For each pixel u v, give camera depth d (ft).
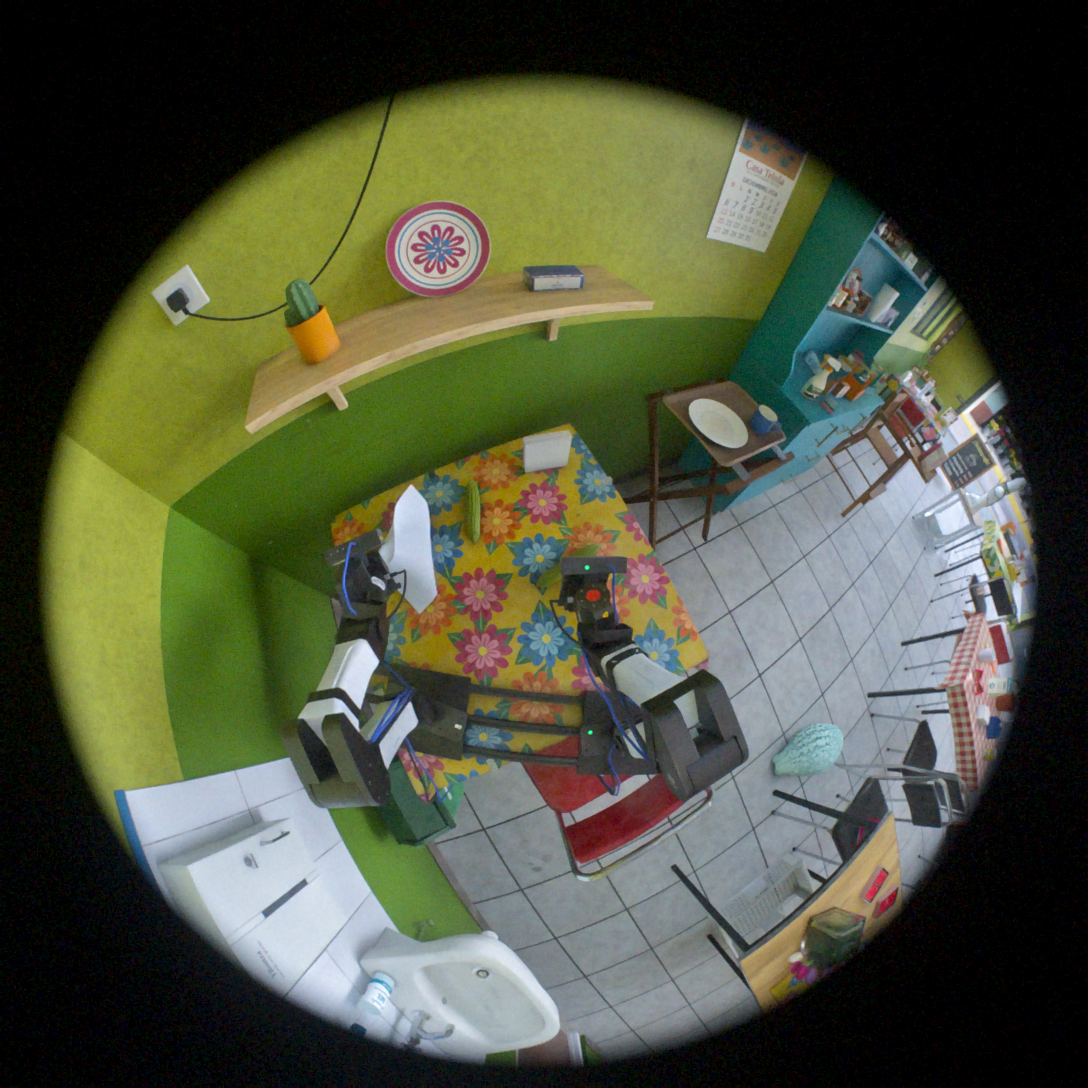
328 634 4.171
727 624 5.004
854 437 4.927
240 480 2.041
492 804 4.013
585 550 2.572
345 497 3.040
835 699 4.505
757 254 1.831
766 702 4.547
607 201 1.281
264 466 2.102
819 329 3.092
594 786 2.891
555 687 2.333
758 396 3.522
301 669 3.133
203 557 2.051
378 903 1.911
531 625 2.481
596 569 1.921
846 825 2.464
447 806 3.085
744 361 3.412
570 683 2.345
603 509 2.826
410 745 2.002
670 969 2.726
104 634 0.833
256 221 0.631
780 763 3.878
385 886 2.207
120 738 0.710
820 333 3.194
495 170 0.940
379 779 0.982
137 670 1.026
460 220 1.178
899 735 4.097
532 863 3.680
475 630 2.454
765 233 1.569
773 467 2.974
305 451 2.256
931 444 4.893
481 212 1.188
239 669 2.105
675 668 2.391
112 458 0.981
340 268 1.161
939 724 4.034
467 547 2.672
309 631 3.672
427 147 0.693
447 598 2.528
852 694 4.519
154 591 1.370
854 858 1.612
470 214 1.156
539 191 1.138
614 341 2.669
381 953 1.255
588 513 2.807
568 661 2.399
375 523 2.726
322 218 0.829
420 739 2.084
